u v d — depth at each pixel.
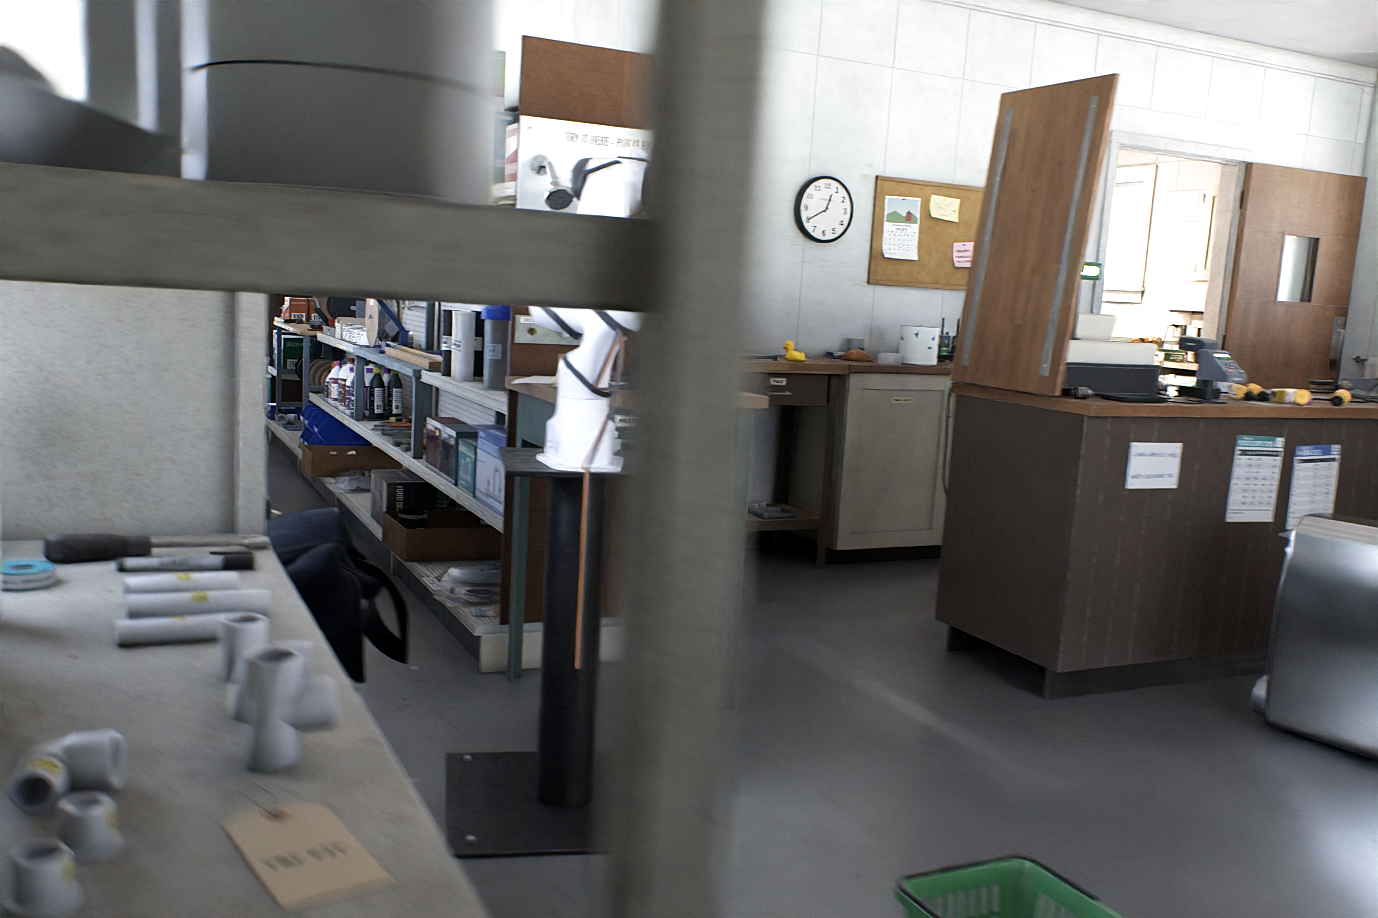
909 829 2.696
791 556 5.429
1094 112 3.524
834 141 5.407
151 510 1.421
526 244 0.342
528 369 3.477
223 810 0.724
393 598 1.712
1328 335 6.935
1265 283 6.667
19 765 0.717
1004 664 3.984
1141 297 8.446
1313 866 2.639
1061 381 3.561
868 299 5.621
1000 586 3.821
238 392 1.425
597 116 3.449
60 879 0.604
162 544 1.328
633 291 0.358
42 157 0.372
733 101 0.349
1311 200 6.709
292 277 0.315
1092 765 3.144
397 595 1.697
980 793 2.919
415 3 0.364
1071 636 3.599
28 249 0.288
